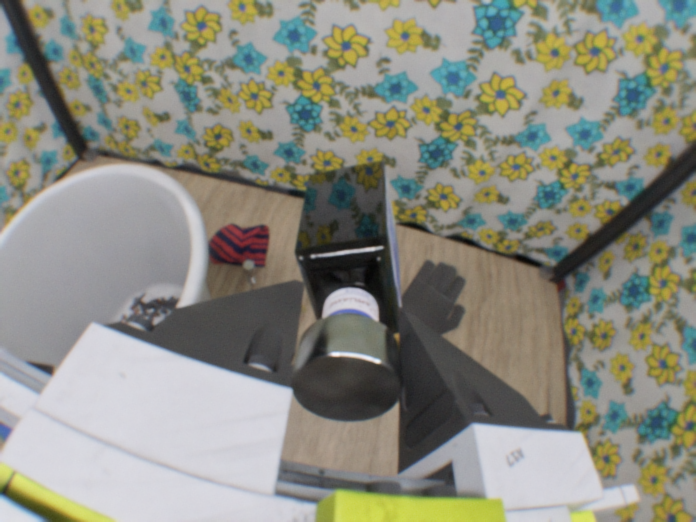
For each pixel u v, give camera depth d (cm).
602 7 24.7
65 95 53.4
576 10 26.1
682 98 28.7
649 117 33.7
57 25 38.6
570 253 62.4
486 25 31.9
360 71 43.5
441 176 58.0
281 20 38.0
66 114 55.4
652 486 28.7
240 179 168.0
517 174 52.7
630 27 25.3
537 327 62.5
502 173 53.5
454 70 38.7
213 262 58.1
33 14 35.3
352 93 47.2
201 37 42.0
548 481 5.5
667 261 38.6
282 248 62.9
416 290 60.7
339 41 39.9
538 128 43.7
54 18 37.2
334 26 38.1
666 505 25.2
